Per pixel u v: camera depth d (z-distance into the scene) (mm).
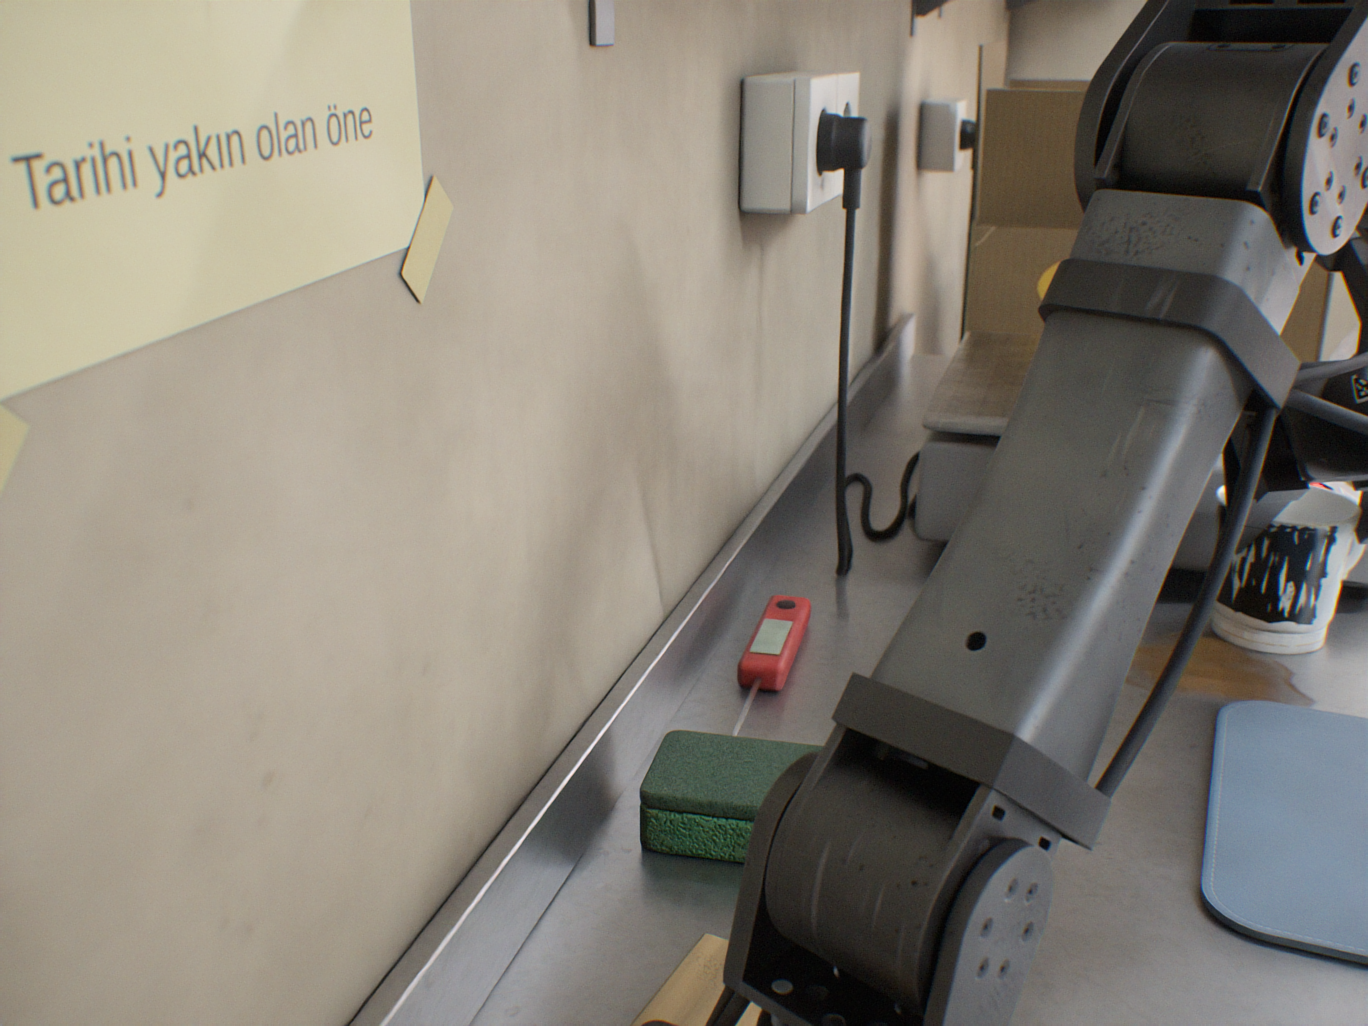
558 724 634
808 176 829
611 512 676
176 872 365
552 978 560
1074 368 436
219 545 369
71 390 309
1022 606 409
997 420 953
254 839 399
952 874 375
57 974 324
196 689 365
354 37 406
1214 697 797
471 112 486
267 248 375
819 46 1028
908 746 397
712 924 594
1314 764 715
